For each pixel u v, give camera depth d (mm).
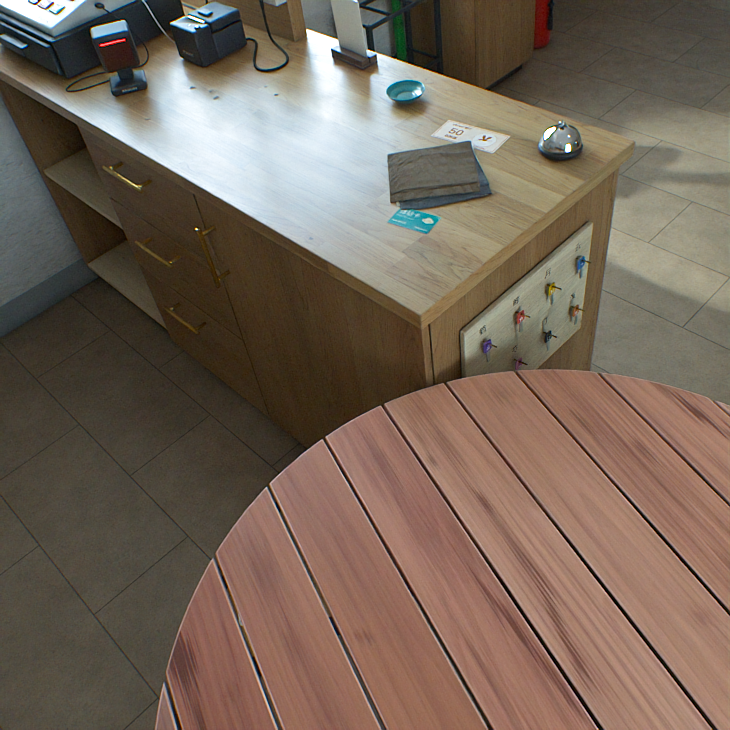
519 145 1523
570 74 3526
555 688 972
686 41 3611
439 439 1263
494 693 977
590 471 1187
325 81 1807
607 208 1566
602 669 981
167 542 2053
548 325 1597
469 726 953
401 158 1518
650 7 3900
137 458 2264
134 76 1898
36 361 2608
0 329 2703
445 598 1072
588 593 1053
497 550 1113
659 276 2535
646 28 3749
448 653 1028
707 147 3005
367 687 1001
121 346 2610
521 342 1539
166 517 2108
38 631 1918
